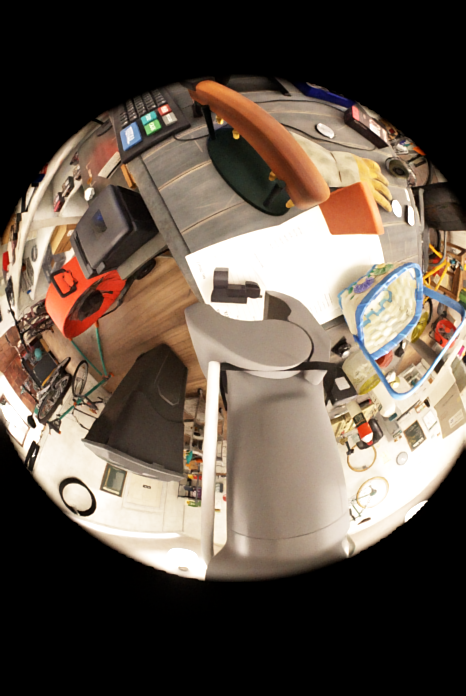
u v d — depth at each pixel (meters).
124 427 0.541
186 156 0.129
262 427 0.056
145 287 1.103
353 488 1.097
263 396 0.069
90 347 1.456
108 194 0.131
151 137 0.077
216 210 0.192
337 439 0.964
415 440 0.919
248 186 0.161
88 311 0.627
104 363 1.609
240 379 0.078
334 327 0.311
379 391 0.404
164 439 0.739
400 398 0.101
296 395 0.066
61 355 1.605
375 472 1.089
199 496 1.877
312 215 0.191
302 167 0.068
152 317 1.254
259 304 0.279
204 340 0.094
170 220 0.195
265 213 0.193
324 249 0.222
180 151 0.120
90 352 1.507
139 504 1.005
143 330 1.325
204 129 0.094
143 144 0.083
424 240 0.368
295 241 0.218
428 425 0.862
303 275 0.249
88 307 0.618
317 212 0.187
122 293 1.077
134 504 0.921
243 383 0.076
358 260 0.226
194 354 1.485
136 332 1.336
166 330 1.331
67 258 0.737
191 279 0.252
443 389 0.166
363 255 0.219
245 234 0.214
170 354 1.397
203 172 0.152
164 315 1.248
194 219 0.198
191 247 0.223
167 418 0.902
